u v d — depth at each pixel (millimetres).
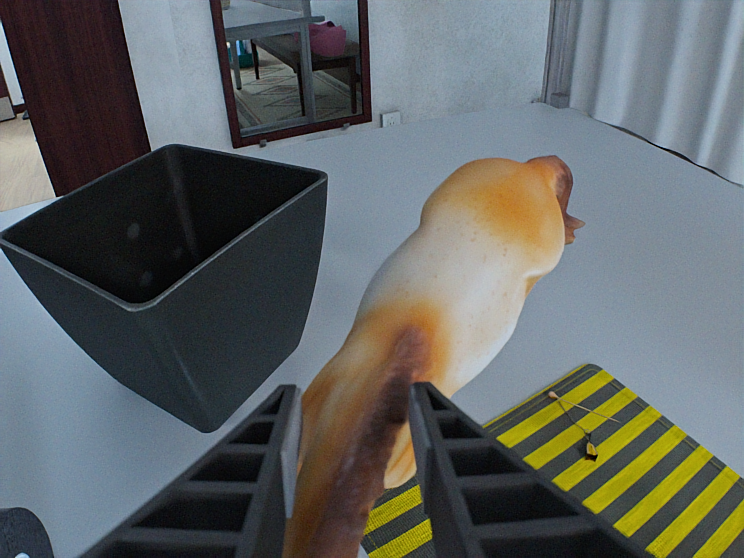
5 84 3621
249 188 444
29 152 3069
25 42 1251
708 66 739
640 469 350
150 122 1508
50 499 343
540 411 403
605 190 727
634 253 589
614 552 63
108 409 419
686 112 808
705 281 538
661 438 371
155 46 1402
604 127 951
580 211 676
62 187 1501
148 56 1408
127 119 1492
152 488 356
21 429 397
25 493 346
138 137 1534
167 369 306
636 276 551
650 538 305
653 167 795
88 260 418
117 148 1522
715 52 715
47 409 417
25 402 423
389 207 699
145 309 268
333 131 1796
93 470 367
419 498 345
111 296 277
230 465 90
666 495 330
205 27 1436
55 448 383
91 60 1359
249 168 432
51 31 1269
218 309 325
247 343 377
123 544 64
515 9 1848
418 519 331
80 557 59
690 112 801
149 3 1333
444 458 86
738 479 332
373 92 1784
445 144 884
